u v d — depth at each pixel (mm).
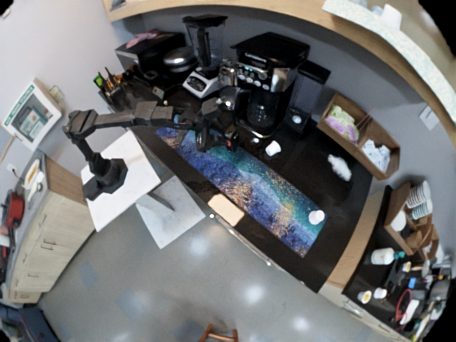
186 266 1300
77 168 1349
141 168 751
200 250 1354
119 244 1415
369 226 544
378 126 397
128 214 1549
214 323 1042
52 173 925
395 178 479
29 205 663
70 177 1216
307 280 442
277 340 883
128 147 817
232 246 1346
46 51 467
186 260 1323
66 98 876
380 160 403
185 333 1000
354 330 699
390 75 261
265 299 1105
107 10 560
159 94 876
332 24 169
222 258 1309
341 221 512
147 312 1102
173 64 753
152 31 882
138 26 931
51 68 600
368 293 320
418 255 308
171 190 1608
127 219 1526
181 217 1485
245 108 740
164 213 1404
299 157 647
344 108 490
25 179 750
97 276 1258
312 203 560
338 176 591
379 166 403
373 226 511
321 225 519
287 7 202
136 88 993
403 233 372
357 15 100
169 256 1347
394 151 376
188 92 889
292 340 853
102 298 1143
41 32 313
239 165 656
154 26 920
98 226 641
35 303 872
